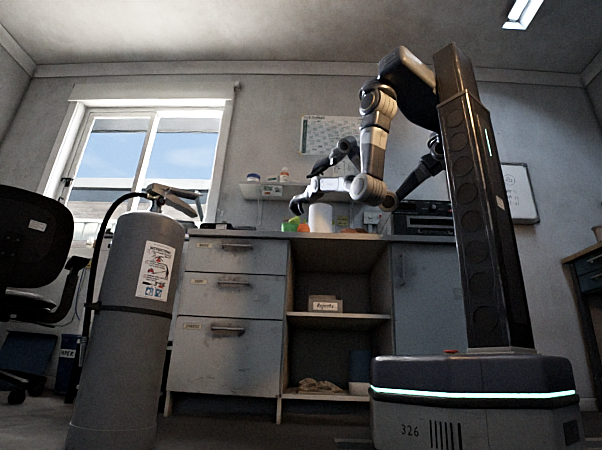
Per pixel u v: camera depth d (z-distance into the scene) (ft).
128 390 2.653
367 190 3.498
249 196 7.551
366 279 6.816
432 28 7.847
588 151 8.067
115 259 3.006
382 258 5.587
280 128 8.414
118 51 8.755
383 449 2.566
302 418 4.465
